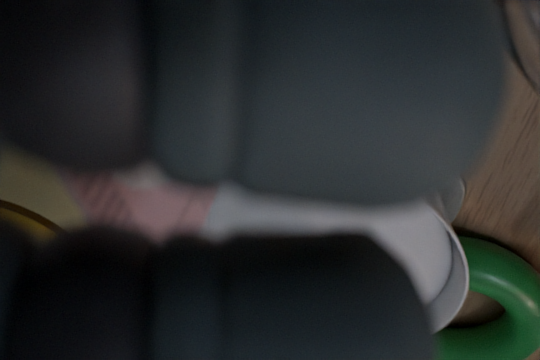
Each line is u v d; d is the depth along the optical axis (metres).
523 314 0.229
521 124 0.186
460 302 0.161
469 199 0.219
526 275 0.222
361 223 0.147
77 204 0.056
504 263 0.221
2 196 0.169
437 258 0.157
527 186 0.205
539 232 0.222
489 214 0.222
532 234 0.224
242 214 0.161
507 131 0.189
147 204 0.066
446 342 0.280
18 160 0.181
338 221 0.147
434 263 0.159
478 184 0.211
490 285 0.221
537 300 0.225
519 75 0.172
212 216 0.175
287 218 0.152
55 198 0.174
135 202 0.064
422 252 0.154
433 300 0.178
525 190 0.207
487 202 0.217
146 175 0.066
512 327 0.245
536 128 0.185
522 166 0.199
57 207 0.173
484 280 0.221
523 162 0.197
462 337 0.278
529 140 0.190
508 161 0.199
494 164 0.202
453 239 0.141
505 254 0.223
